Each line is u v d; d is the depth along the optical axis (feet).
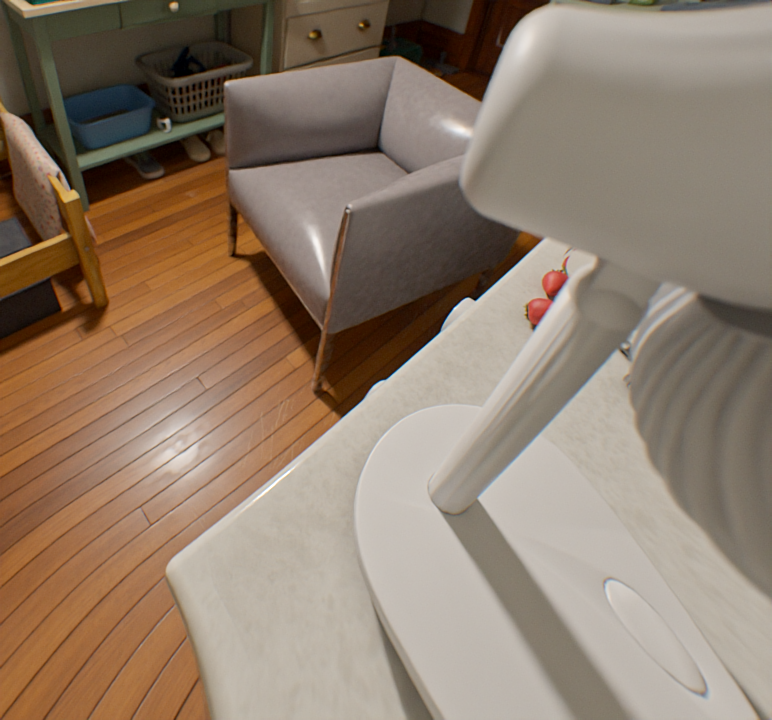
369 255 3.450
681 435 0.414
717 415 0.382
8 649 3.130
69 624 3.162
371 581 0.723
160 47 7.669
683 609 0.770
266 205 4.559
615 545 0.800
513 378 0.582
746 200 0.297
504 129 0.351
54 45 6.524
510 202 0.381
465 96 4.589
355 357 4.957
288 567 0.810
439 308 5.565
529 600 0.729
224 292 5.534
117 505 3.684
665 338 0.459
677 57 0.309
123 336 4.968
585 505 0.835
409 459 0.884
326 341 4.055
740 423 0.360
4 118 5.399
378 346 5.086
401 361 4.956
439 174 3.443
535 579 0.747
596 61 0.321
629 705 0.696
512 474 0.867
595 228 0.353
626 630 0.736
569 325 0.482
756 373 0.359
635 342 0.546
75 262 4.852
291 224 4.271
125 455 4.011
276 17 7.242
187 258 5.933
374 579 0.725
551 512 0.819
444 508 0.804
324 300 3.803
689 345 0.432
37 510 3.608
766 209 0.296
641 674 0.715
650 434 0.451
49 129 6.788
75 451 3.993
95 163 6.214
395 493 0.833
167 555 3.438
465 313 1.310
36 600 3.243
